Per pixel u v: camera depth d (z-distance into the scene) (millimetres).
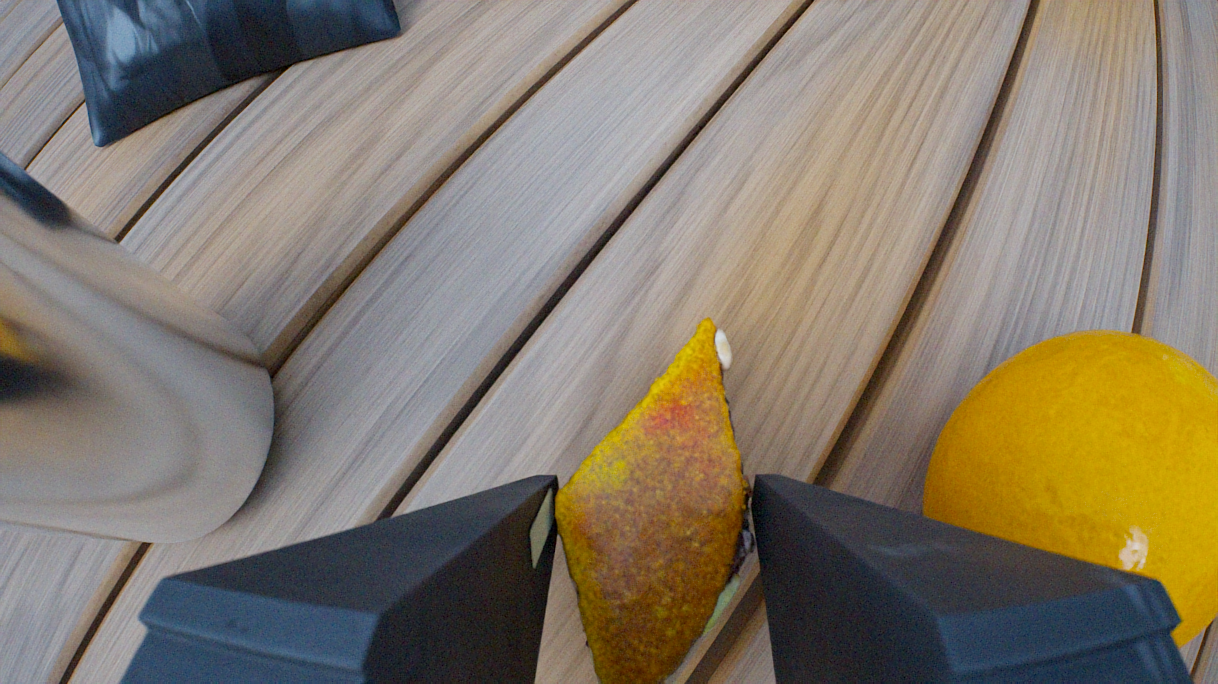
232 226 167
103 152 175
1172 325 173
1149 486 75
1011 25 217
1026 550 54
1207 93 226
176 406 99
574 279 177
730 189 177
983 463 103
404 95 184
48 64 192
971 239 177
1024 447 95
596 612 110
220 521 129
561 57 195
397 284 163
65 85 187
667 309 164
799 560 85
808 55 198
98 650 124
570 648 135
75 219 78
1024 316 169
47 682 118
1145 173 196
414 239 167
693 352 127
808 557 80
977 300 170
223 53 168
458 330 159
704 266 168
